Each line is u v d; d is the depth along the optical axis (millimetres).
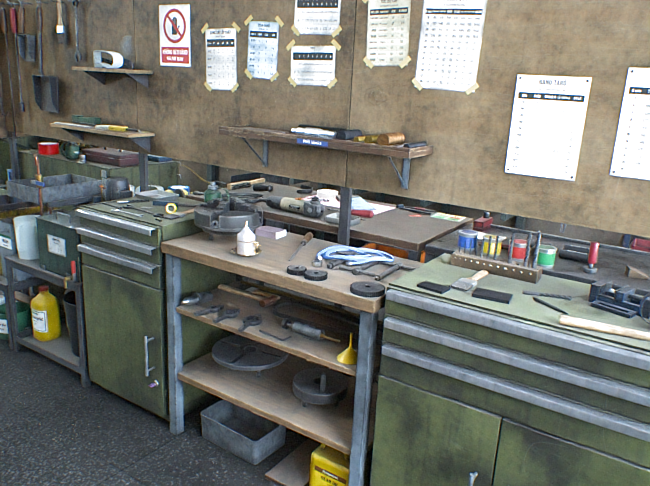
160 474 2141
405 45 1967
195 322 2446
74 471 2133
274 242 2240
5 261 2866
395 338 1710
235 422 2480
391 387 1750
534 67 1756
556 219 1807
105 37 2795
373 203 2787
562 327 1453
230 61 2399
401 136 1984
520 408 1537
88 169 3153
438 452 1703
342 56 2108
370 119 2096
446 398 1659
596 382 1390
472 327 1568
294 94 2256
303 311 2251
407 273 1800
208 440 2352
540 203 1824
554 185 1791
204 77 2496
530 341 1486
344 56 2104
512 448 1570
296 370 2372
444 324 1612
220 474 2157
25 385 2683
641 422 1378
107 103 2882
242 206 2192
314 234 5230
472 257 1858
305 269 1897
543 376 1486
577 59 1687
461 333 1589
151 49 2639
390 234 2243
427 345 1655
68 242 2549
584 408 1434
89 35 2857
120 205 2487
